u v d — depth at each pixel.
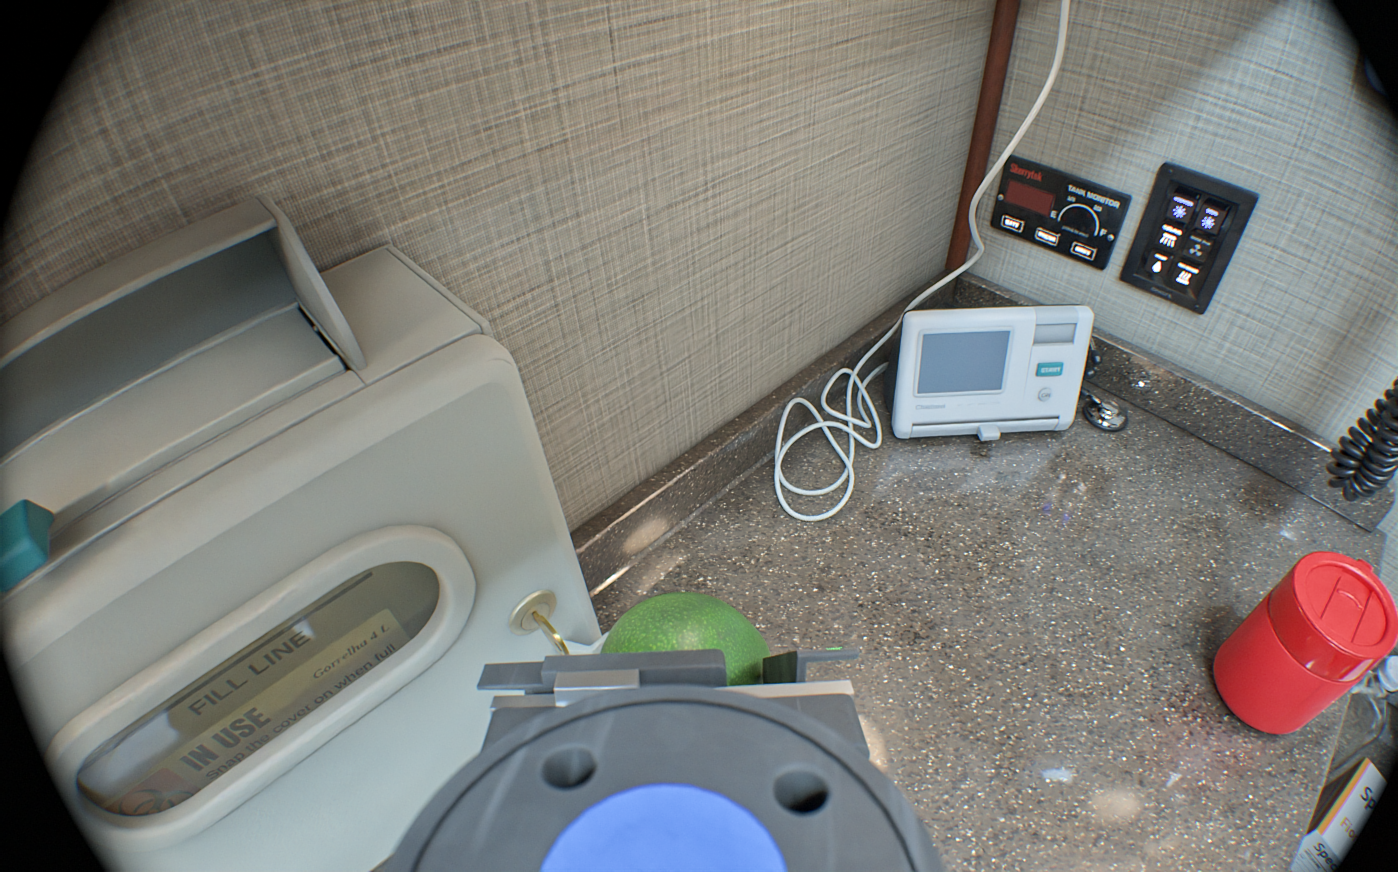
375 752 0.287
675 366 0.502
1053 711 0.450
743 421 0.593
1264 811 0.383
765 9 0.391
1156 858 0.373
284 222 0.209
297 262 0.215
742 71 0.404
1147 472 0.608
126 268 0.191
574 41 0.317
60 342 0.207
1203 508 0.573
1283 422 0.568
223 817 0.236
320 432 0.206
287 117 0.244
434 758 0.321
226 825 0.239
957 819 0.403
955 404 0.622
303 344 0.243
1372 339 0.485
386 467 0.222
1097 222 0.622
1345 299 0.489
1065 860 0.379
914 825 0.070
